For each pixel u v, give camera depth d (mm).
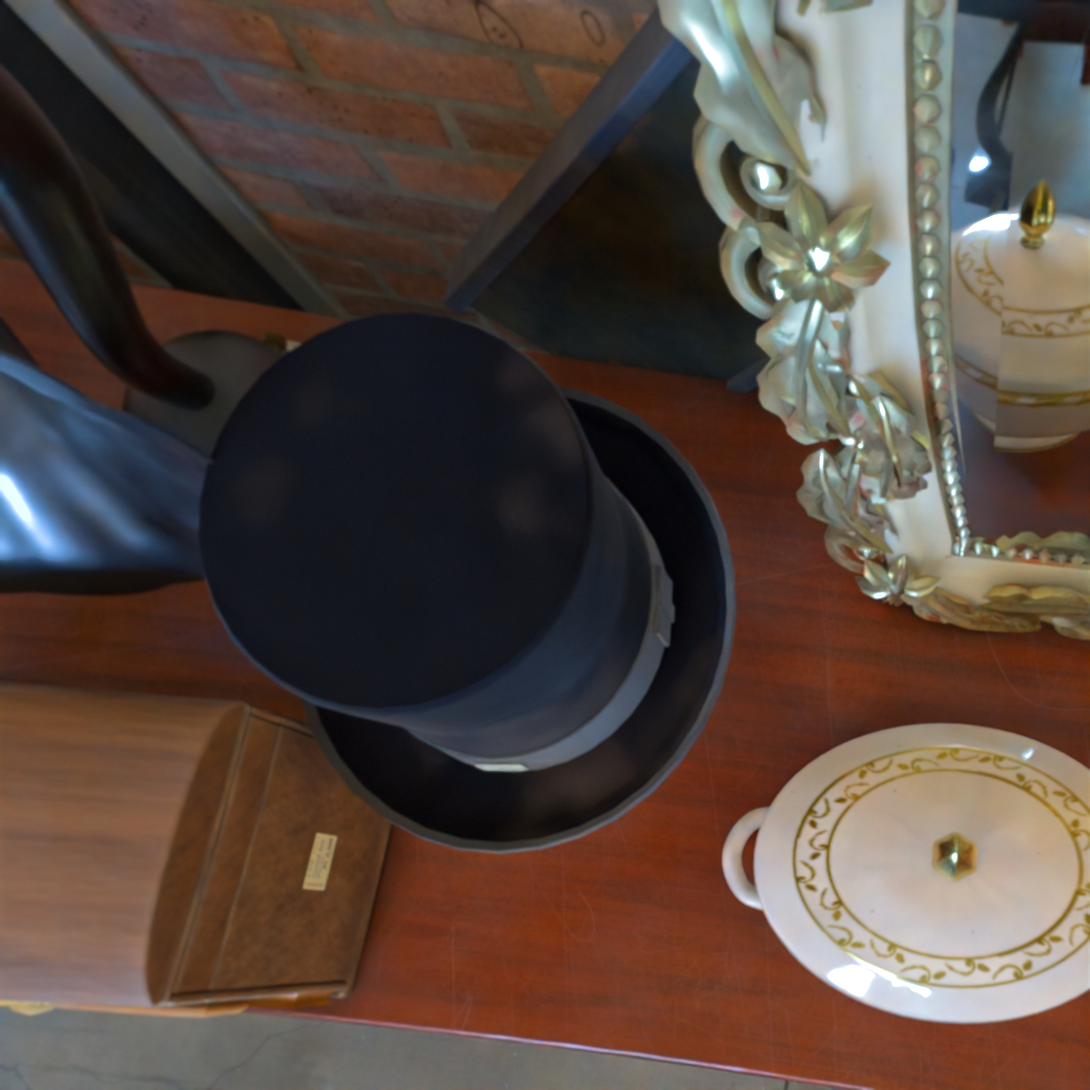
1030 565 655
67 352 775
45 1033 1621
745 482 738
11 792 512
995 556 655
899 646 705
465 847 562
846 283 424
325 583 455
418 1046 1592
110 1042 1614
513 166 740
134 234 812
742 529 730
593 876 676
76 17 689
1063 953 538
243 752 545
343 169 776
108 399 766
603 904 672
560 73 654
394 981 666
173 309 781
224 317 779
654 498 619
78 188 591
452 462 466
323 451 469
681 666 594
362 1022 664
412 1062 1587
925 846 535
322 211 831
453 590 452
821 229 403
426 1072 1583
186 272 847
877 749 575
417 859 683
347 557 457
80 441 520
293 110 732
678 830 681
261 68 706
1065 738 685
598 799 578
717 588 603
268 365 699
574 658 493
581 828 563
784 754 690
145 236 812
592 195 597
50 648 726
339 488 465
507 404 472
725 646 585
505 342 479
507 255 649
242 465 469
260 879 566
